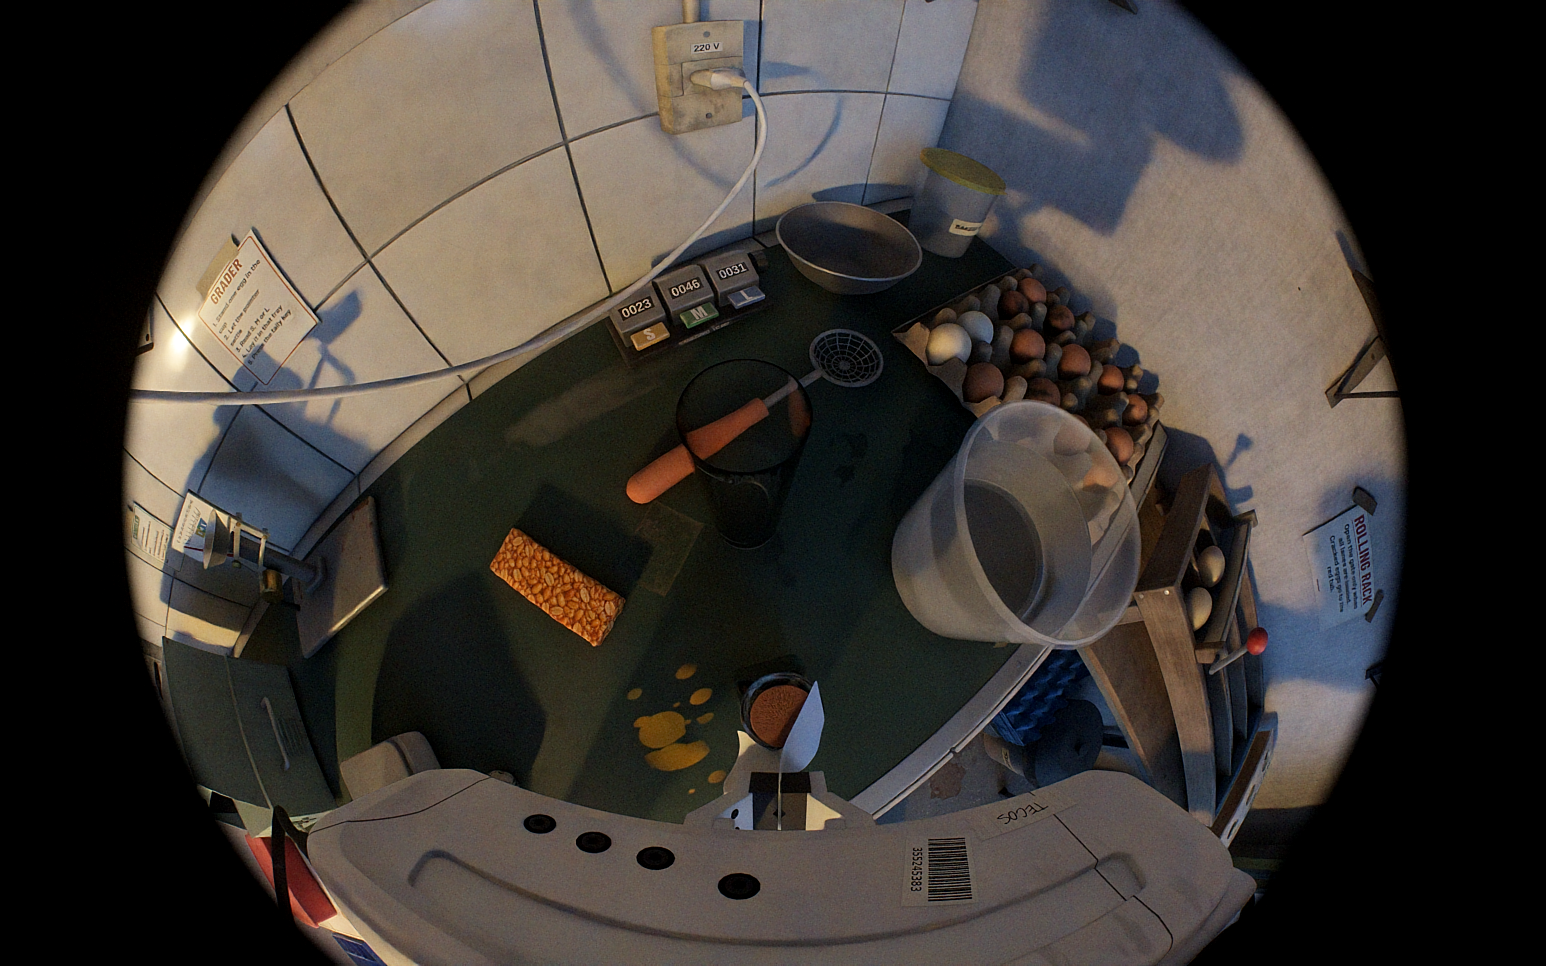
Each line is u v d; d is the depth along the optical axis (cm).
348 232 14.3
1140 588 28.4
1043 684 65.5
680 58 18.4
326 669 22.6
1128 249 30.8
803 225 40.9
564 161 23.9
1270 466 22.2
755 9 16.9
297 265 11.6
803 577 30.3
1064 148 28.5
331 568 25.5
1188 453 36.5
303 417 20.9
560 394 35.6
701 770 24.6
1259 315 16.6
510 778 21.5
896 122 37.2
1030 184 37.2
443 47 7.3
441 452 32.9
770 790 10.3
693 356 37.5
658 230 37.1
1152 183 21.2
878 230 41.1
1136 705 30.8
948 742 25.5
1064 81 20.1
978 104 33.2
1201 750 20.3
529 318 36.0
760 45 21.3
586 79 17.8
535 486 32.0
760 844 6.6
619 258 37.3
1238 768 17.1
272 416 17.3
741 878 5.3
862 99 31.9
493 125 16.7
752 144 32.8
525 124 18.5
